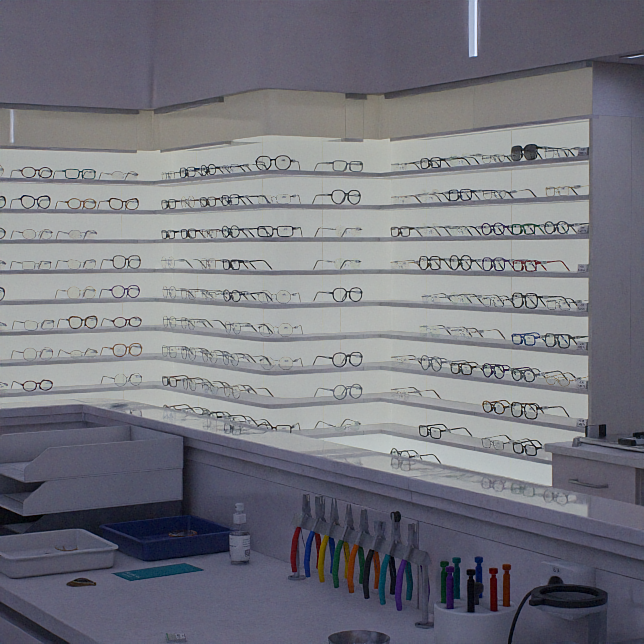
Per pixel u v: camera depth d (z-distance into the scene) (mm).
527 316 5055
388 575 2457
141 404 3504
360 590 2513
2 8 5676
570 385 4710
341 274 5457
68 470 2913
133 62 5961
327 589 2521
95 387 6014
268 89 5268
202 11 5569
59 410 3499
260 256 5661
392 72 5348
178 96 5765
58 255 6051
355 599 2448
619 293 4597
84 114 5910
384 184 5723
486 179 5226
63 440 3174
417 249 5600
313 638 2204
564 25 4543
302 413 5572
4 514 3111
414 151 5598
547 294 4962
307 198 5544
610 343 4586
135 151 6033
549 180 4936
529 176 5024
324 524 2515
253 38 5238
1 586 2559
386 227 5736
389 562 2386
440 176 5460
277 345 5575
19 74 5722
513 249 5109
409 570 2346
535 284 5014
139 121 6037
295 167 5519
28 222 5978
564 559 2072
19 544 2808
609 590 1998
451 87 5071
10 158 5928
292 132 5309
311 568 2671
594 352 4553
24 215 5968
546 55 4619
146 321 6269
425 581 2265
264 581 2584
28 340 5998
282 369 5389
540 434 5015
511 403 4910
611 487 4183
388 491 2428
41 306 6021
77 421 3543
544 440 4998
